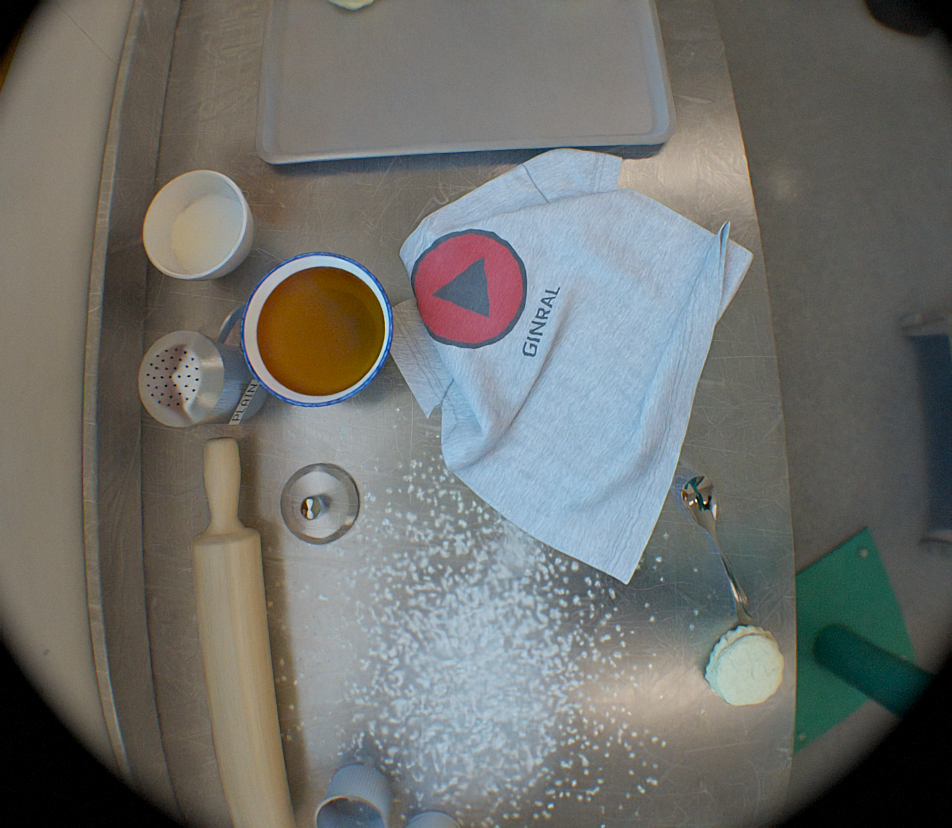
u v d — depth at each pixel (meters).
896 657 0.968
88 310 0.376
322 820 0.348
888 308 1.346
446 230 0.420
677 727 0.385
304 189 0.451
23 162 0.307
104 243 0.383
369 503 0.413
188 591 0.403
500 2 0.476
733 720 0.385
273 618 0.400
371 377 0.361
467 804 0.377
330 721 0.388
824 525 1.266
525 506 0.408
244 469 0.417
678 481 0.414
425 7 0.475
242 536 0.371
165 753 0.381
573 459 0.413
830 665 1.132
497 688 0.392
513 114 0.458
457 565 0.406
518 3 0.475
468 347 0.414
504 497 0.410
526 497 0.409
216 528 0.371
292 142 0.456
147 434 0.421
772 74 1.448
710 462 0.415
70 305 0.359
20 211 0.307
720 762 0.380
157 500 0.413
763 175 1.401
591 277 0.434
